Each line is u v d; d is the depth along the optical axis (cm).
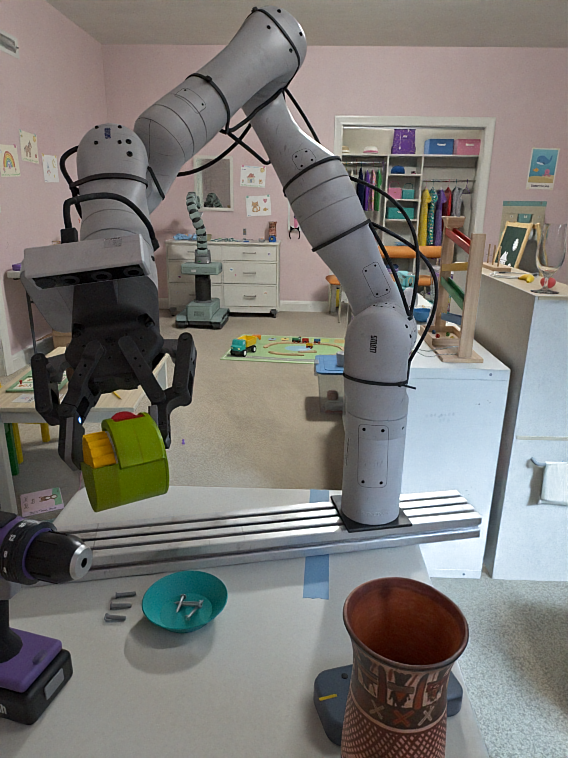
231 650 66.0
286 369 427.1
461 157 643.2
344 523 84.5
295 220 617.3
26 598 74.1
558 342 165.7
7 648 58.0
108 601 73.7
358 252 77.5
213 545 79.6
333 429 316.4
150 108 61.5
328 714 54.8
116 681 61.6
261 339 515.0
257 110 73.5
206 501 98.5
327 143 594.8
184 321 551.5
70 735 55.3
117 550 77.8
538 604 180.7
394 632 47.6
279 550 82.3
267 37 69.4
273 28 70.1
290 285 643.4
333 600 74.6
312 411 342.9
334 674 59.3
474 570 191.6
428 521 86.0
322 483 255.9
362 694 42.8
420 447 177.8
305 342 500.3
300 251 631.0
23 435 302.4
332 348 487.4
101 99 575.4
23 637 60.6
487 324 203.0
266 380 400.4
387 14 468.5
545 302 162.1
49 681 57.7
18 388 223.6
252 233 626.4
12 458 255.9
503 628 170.3
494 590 186.9
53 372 46.1
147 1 446.1
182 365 45.2
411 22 488.5
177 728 56.2
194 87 63.8
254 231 625.7
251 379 402.2
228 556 80.8
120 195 48.4
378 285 80.1
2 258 393.3
